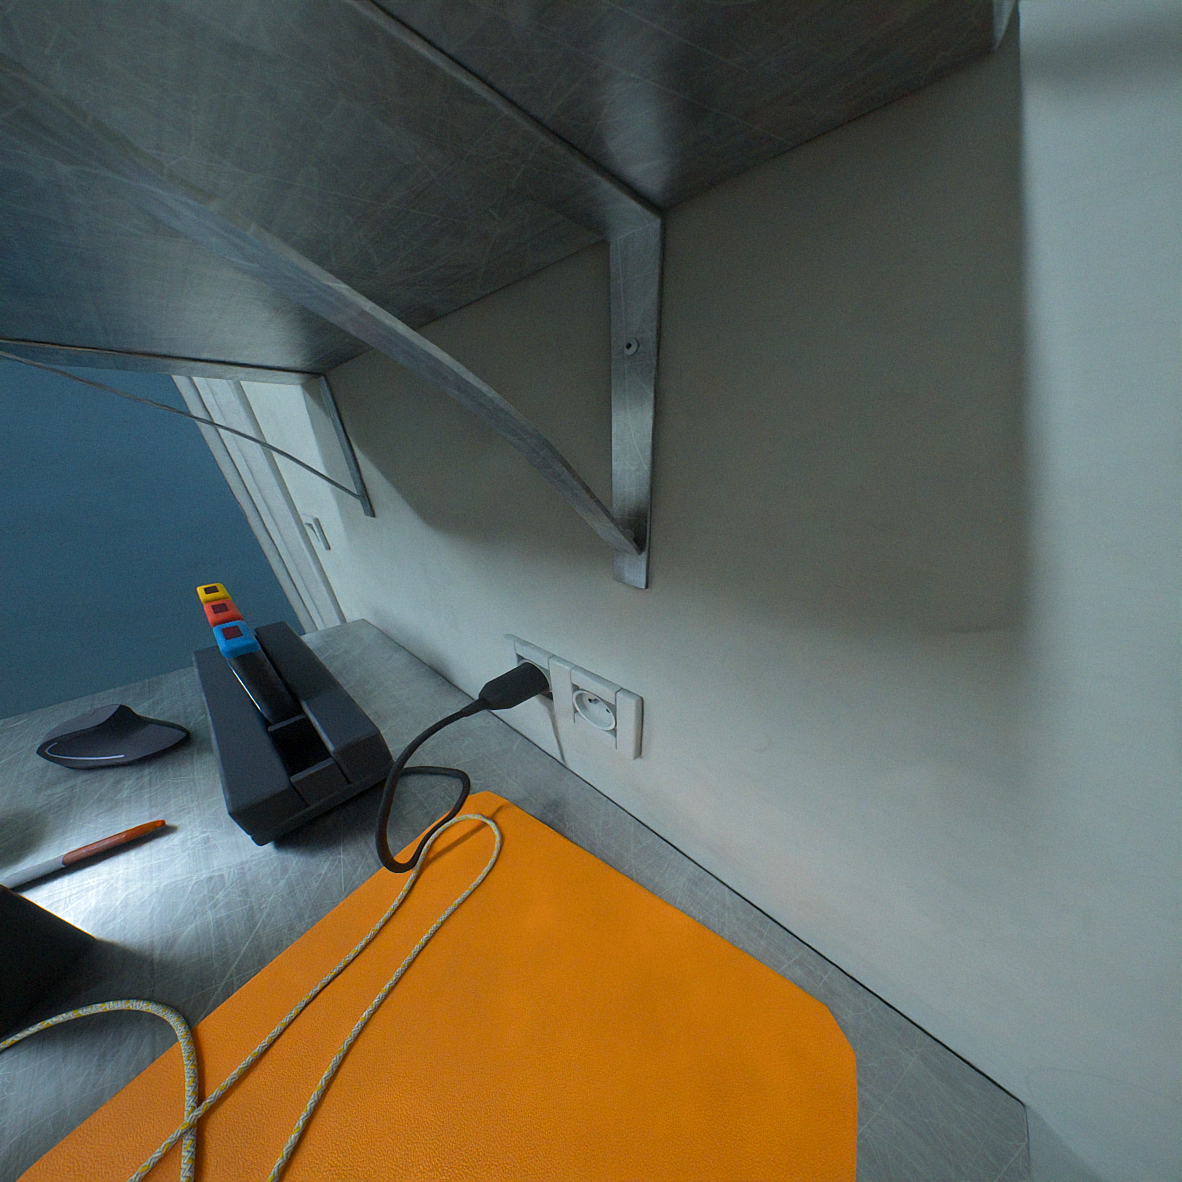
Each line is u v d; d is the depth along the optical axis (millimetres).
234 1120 182
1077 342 90
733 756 223
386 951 243
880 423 120
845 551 141
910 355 109
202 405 1258
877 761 166
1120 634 104
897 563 132
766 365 134
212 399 1262
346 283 185
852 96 91
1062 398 95
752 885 262
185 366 349
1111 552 100
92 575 1192
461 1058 200
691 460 166
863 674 155
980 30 77
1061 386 94
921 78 86
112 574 1220
